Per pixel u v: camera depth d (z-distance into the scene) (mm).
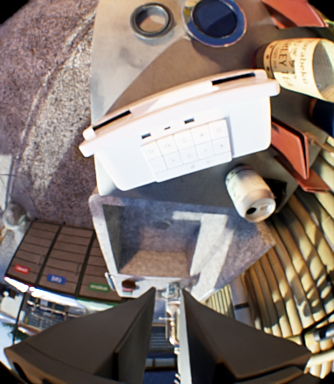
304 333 153
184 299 70
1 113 807
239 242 481
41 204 1509
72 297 1114
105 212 475
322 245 288
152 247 887
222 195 338
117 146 188
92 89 192
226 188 325
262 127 172
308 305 278
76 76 782
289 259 395
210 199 345
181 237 825
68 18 486
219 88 126
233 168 289
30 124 933
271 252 476
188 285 939
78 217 1656
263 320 418
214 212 463
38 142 1045
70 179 1317
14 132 943
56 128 992
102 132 142
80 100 880
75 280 1244
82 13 486
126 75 184
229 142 187
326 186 199
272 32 129
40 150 1101
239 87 105
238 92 107
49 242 1457
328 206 287
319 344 182
